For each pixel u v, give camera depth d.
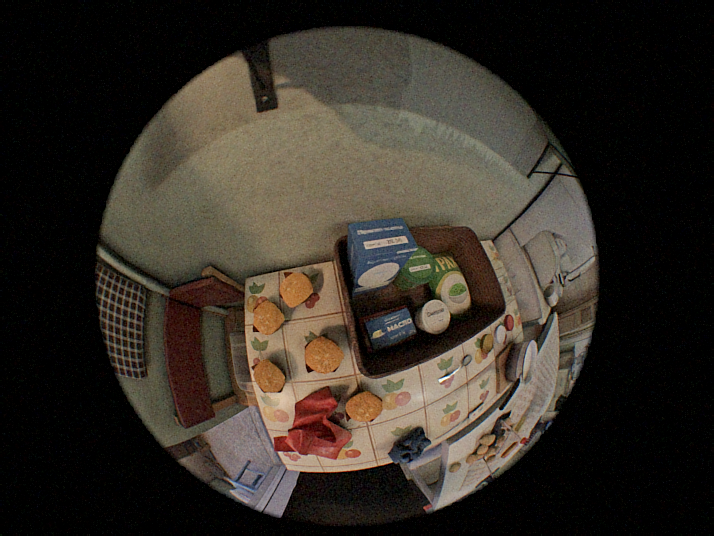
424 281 0.277
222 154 0.095
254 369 0.246
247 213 0.202
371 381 0.286
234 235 0.236
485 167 0.154
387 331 0.267
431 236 0.320
